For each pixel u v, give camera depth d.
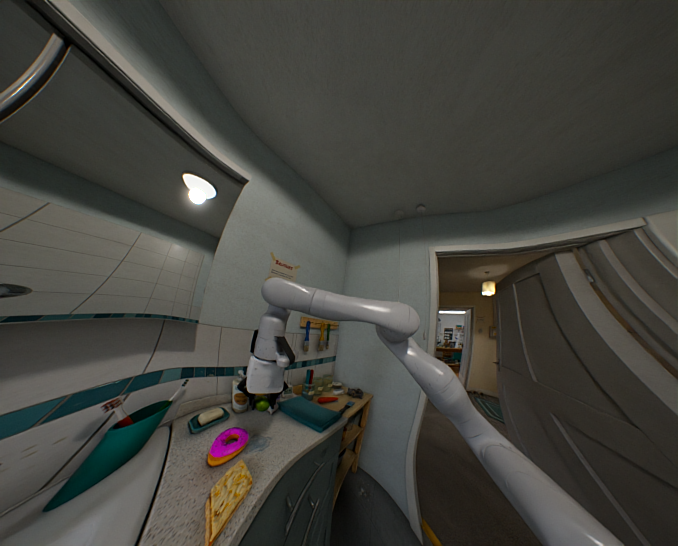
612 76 0.558
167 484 0.324
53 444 0.356
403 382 1.085
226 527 0.275
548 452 1.000
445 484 0.990
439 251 1.160
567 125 0.617
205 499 0.300
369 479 0.931
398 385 1.098
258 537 0.321
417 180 0.941
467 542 0.839
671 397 0.652
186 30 0.530
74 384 0.353
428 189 0.992
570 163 0.719
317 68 0.501
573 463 0.902
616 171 0.766
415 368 0.348
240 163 0.664
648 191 0.718
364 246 1.579
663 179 0.718
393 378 1.134
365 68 0.489
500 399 1.250
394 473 0.883
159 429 0.422
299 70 0.510
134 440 0.362
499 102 0.544
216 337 0.619
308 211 1.156
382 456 0.955
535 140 0.634
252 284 0.799
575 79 0.543
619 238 0.711
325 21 0.454
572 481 0.953
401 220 1.421
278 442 0.440
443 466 1.088
